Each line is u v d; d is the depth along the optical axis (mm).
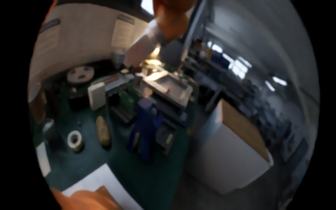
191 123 495
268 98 5839
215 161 748
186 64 2160
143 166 230
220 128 658
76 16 183
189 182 865
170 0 124
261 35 1609
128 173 194
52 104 114
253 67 6044
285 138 2604
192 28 2062
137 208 127
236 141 606
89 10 240
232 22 2808
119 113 311
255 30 1673
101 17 346
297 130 1658
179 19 185
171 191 201
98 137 203
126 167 204
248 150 559
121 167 197
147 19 741
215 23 3988
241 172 621
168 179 228
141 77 505
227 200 726
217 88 2092
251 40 2904
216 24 4032
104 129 221
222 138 666
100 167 156
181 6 132
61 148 104
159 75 626
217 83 2048
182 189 775
